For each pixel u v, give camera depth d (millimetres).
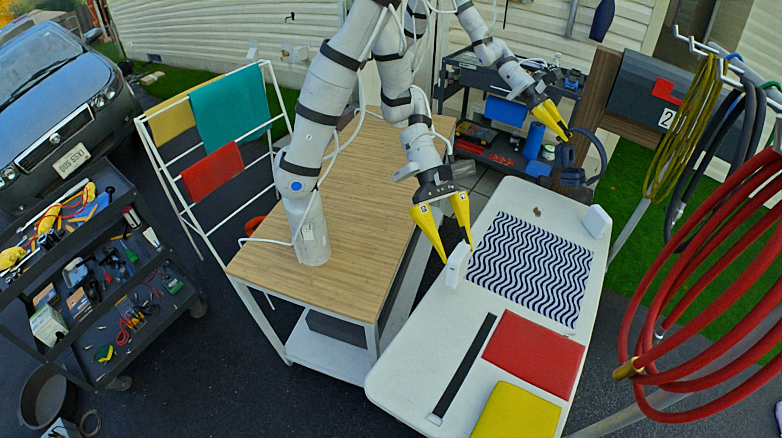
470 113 2567
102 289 1060
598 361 1357
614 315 1529
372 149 1277
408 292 1488
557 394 604
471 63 1816
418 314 754
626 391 1236
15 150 1573
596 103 953
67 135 1864
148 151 1134
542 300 773
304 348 1285
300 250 833
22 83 2008
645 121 855
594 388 1266
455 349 690
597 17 1521
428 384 635
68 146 1890
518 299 778
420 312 758
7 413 953
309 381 1327
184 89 3758
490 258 871
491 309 761
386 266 872
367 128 1401
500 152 2261
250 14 3181
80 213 913
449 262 699
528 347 685
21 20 2638
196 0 3500
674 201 418
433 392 623
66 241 791
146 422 1116
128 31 5195
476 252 886
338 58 505
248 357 1391
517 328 720
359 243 929
